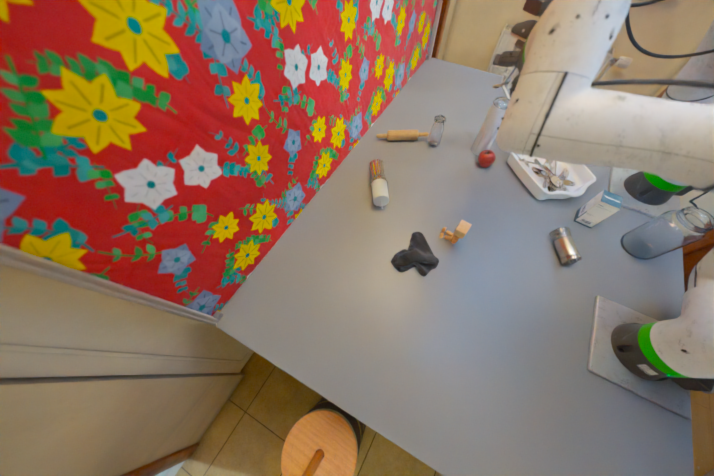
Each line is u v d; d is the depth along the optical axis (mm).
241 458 1158
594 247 829
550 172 944
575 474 560
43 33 263
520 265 799
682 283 771
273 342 691
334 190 944
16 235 309
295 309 733
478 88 1250
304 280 776
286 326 711
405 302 743
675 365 552
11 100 264
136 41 329
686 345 523
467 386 641
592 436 592
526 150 407
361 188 948
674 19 1323
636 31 1415
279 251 823
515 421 606
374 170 913
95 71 308
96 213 370
